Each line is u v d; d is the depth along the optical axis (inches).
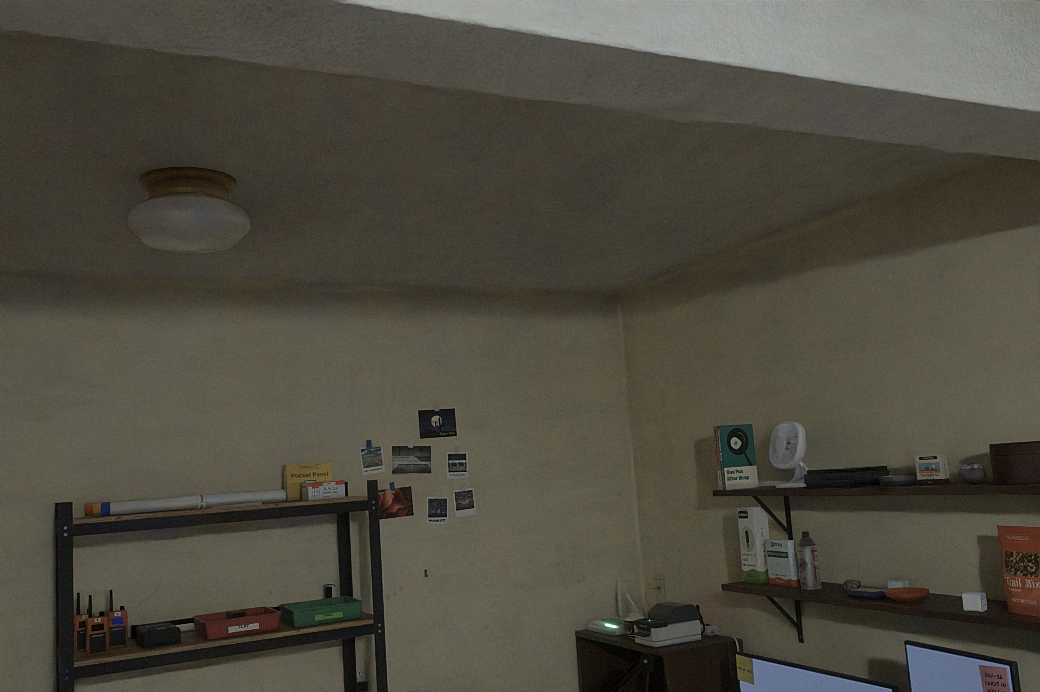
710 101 52.76
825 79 50.90
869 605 100.96
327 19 40.44
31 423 117.89
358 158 84.21
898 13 53.90
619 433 155.40
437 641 137.15
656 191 101.05
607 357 156.30
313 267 125.47
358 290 138.74
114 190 88.59
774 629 126.54
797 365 122.14
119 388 122.81
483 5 41.90
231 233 85.47
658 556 149.66
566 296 154.33
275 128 75.88
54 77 64.31
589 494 151.42
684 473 143.45
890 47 53.25
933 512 104.16
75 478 119.23
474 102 73.30
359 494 134.88
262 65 64.44
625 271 142.36
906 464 107.24
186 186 83.90
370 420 137.01
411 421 139.75
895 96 54.10
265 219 101.43
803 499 121.48
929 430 104.48
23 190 86.97
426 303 143.27
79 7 38.21
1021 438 94.95
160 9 38.74
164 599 121.92
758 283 128.49
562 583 147.24
